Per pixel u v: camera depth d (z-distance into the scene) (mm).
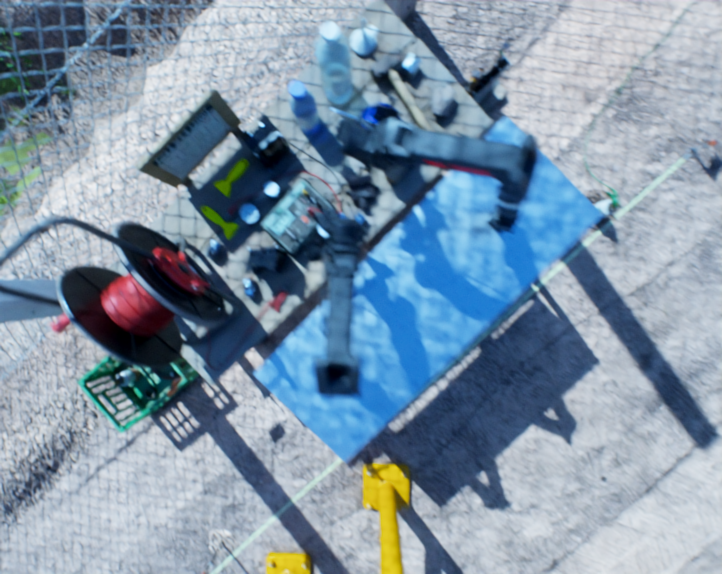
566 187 1020
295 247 1041
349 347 664
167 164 937
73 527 1863
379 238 1694
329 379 690
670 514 1760
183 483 1825
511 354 1720
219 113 929
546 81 1614
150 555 1863
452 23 1606
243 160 1072
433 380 1740
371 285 1060
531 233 1034
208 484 1821
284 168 1083
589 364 1712
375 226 1080
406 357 1075
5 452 1802
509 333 1712
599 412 1729
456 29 1608
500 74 1420
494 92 1592
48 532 1870
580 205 1023
